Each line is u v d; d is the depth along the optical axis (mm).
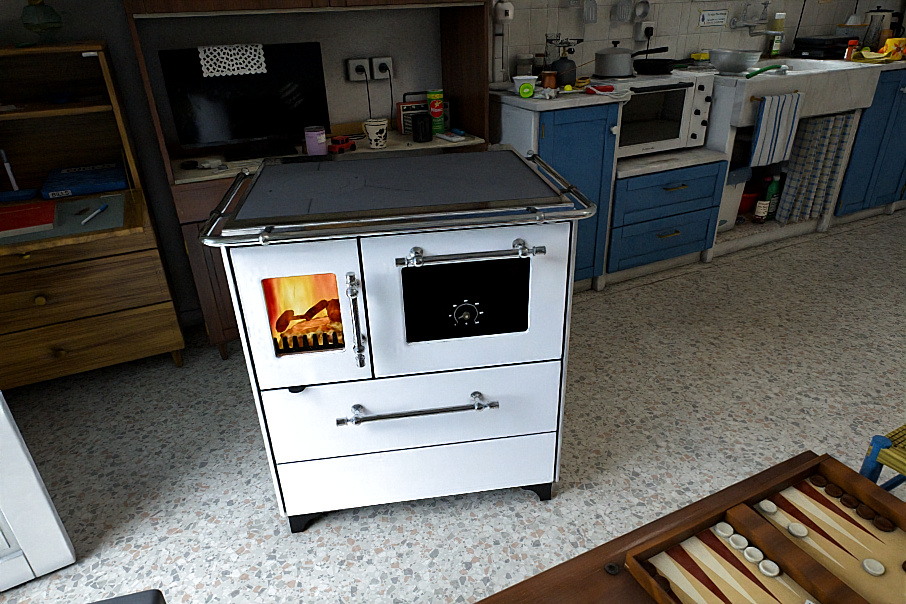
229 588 1411
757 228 3160
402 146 2317
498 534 1530
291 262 1174
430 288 1254
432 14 2493
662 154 2754
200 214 2015
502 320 1315
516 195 1272
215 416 2006
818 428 1861
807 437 1825
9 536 1382
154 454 1844
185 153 2292
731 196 3024
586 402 2014
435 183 1374
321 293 1398
